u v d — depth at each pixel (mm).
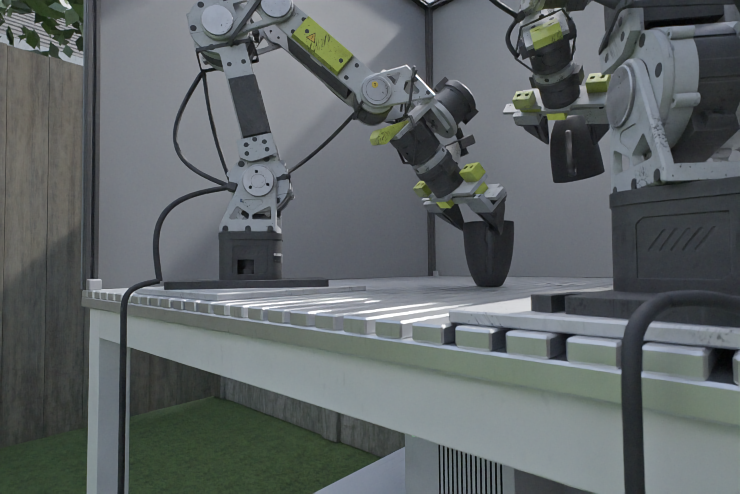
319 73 673
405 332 290
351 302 440
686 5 291
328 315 334
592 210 1186
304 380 367
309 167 1136
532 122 753
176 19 889
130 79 821
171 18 882
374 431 1867
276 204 609
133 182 819
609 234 1157
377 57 1351
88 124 751
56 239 2082
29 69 2026
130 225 813
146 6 847
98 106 763
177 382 2482
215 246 937
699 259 253
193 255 900
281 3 614
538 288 668
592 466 217
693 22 326
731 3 290
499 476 781
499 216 666
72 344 2117
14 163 1975
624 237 282
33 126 2030
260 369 410
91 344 742
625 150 305
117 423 735
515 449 244
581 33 1215
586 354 211
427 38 1544
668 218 264
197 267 906
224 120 961
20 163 1991
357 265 1258
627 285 280
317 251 1148
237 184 602
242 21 606
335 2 1224
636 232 277
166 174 865
